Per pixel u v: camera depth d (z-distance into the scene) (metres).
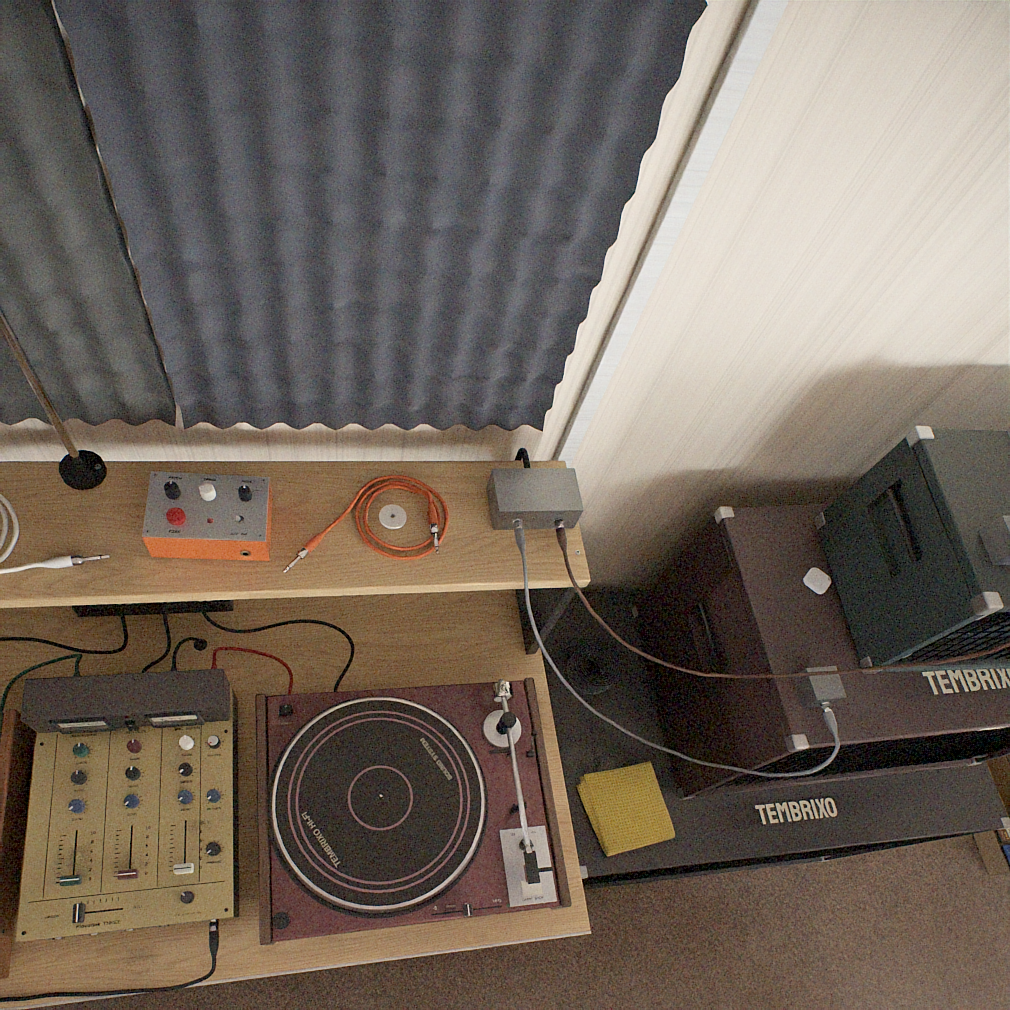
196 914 0.916
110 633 1.132
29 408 0.879
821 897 2.025
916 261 0.855
